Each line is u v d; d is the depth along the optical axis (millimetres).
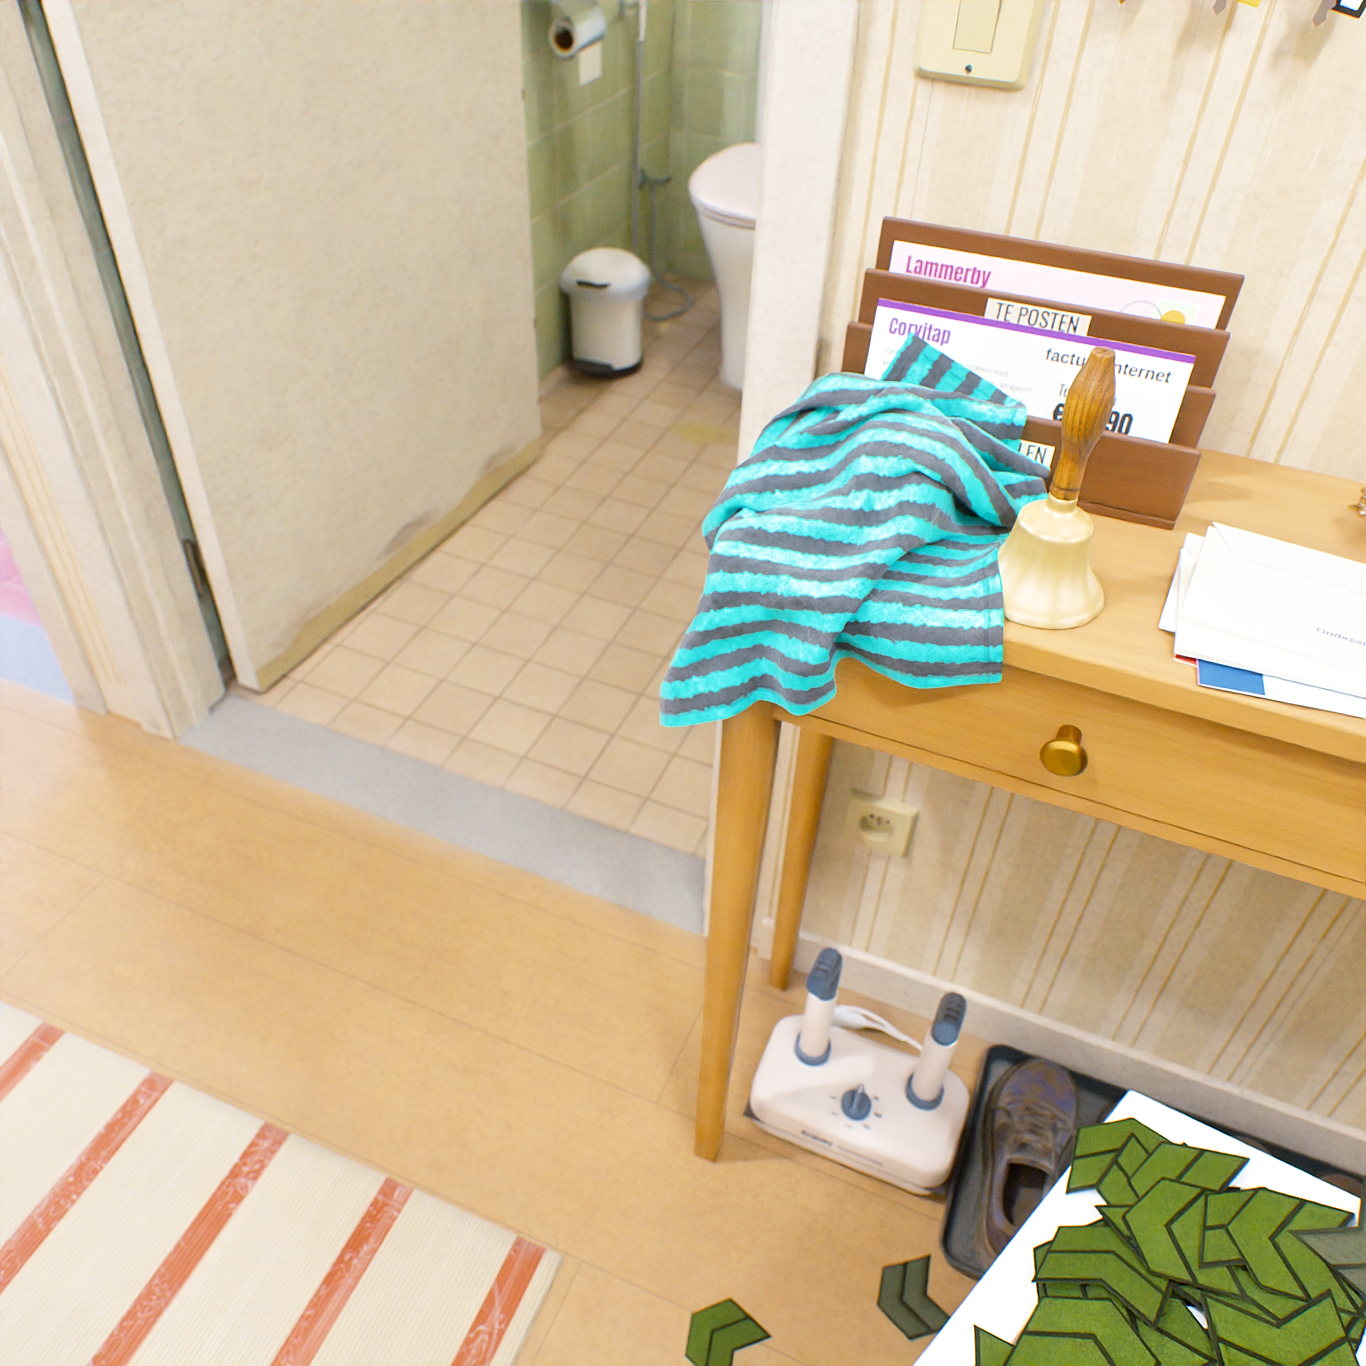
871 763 1224
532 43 2226
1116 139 784
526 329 2197
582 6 2185
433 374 1970
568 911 1537
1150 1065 1322
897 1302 1180
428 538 2115
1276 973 1179
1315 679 656
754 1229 1232
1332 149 739
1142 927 1213
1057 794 769
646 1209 1244
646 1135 1306
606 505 2285
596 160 2605
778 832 1349
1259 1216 710
